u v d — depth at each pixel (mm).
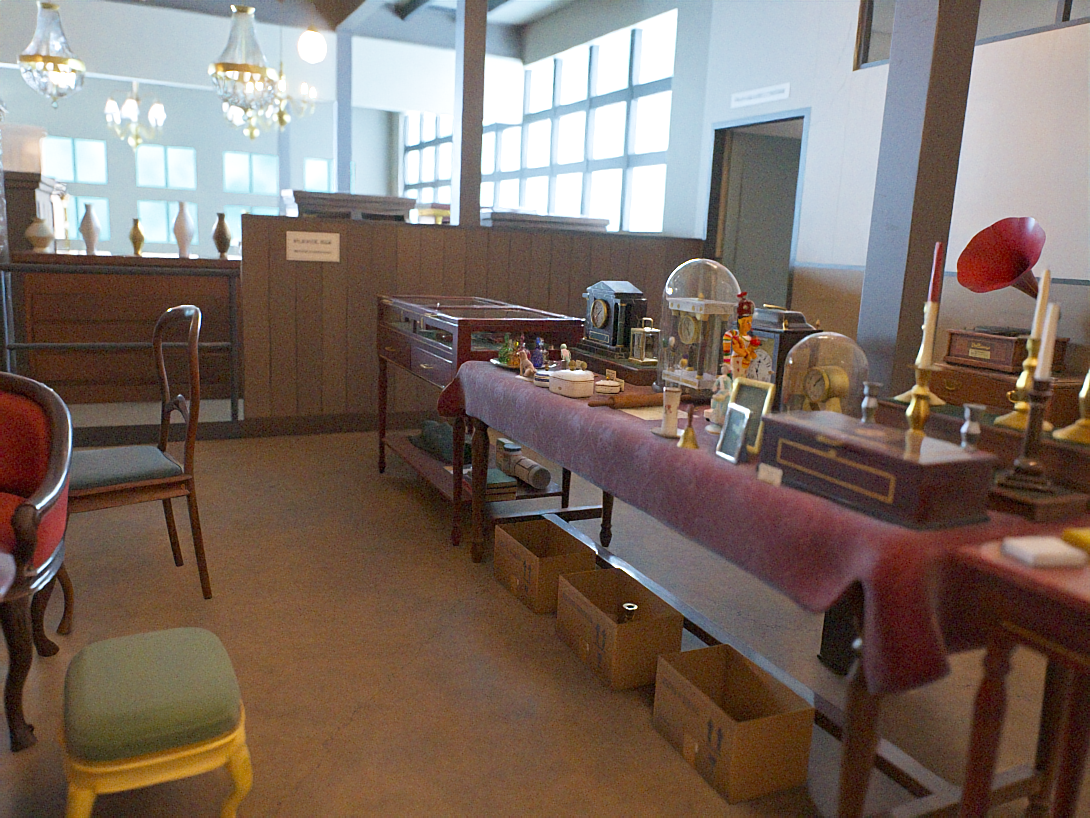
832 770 2093
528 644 2668
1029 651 2789
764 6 5502
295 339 5099
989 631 1309
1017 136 3984
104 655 1818
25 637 1963
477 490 3246
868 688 1519
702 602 3049
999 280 3710
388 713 2247
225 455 4684
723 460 1925
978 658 2722
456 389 3265
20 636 1953
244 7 5677
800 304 5312
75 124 11625
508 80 9003
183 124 12182
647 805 1928
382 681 2406
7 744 2036
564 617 2685
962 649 1507
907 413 1884
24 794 1864
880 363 2407
